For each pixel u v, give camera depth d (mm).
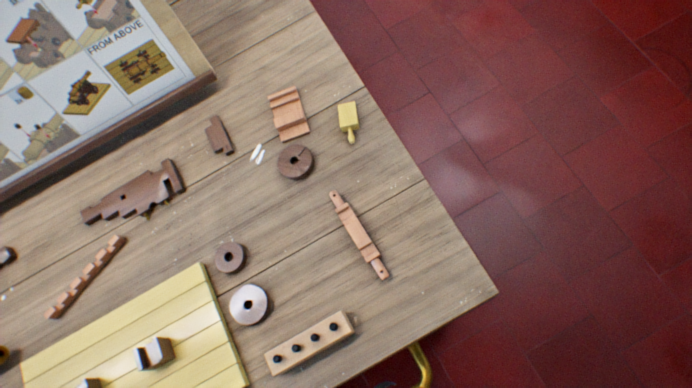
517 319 1193
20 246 595
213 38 653
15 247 596
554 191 1286
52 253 583
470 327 1208
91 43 544
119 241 560
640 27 1403
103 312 542
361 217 522
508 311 1204
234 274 527
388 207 520
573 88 1378
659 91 1325
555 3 1487
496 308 1212
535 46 1448
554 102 1374
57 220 598
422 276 487
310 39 620
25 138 580
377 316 482
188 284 521
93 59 555
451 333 1212
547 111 1369
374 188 531
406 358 1212
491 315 1208
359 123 563
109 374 503
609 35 1414
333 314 469
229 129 596
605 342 1138
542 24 1470
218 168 579
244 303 503
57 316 548
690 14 1387
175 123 615
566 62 1410
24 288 573
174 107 624
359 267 503
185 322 506
